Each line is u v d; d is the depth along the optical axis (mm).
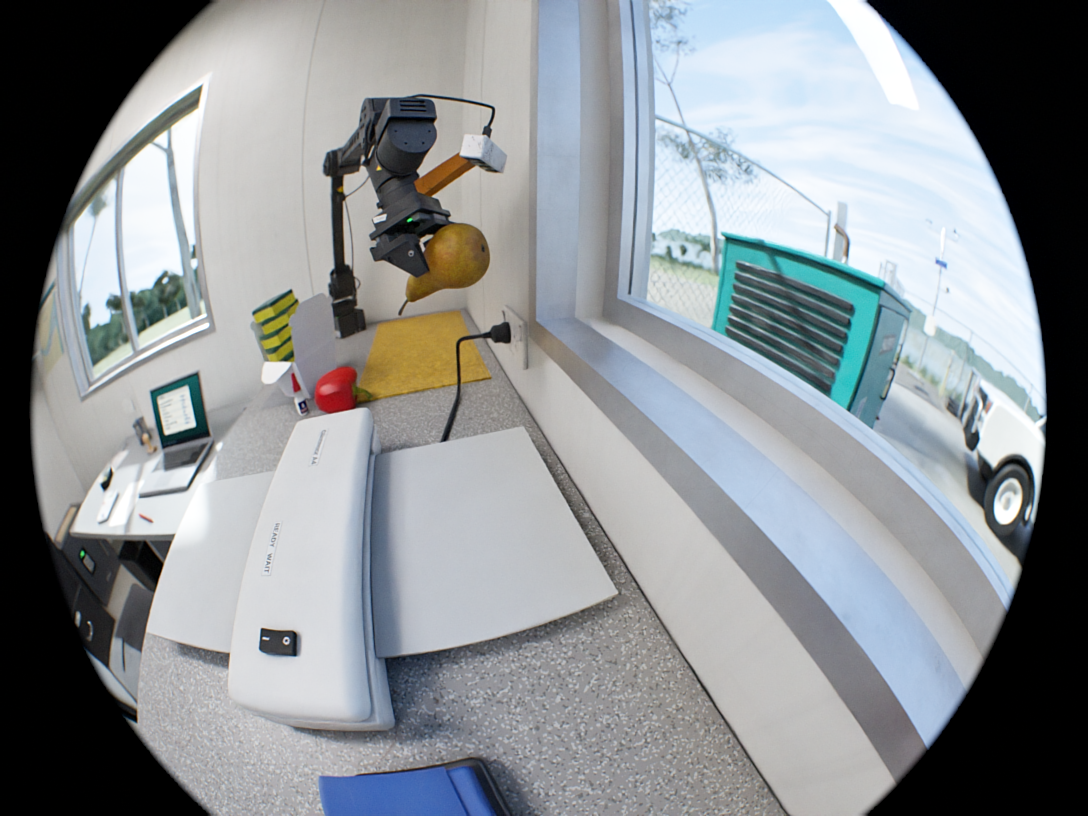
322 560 194
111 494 307
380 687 154
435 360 688
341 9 325
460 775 104
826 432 168
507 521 297
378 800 65
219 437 689
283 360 490
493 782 112
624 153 312
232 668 94
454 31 553
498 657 210
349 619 162
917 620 51
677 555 216
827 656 80
